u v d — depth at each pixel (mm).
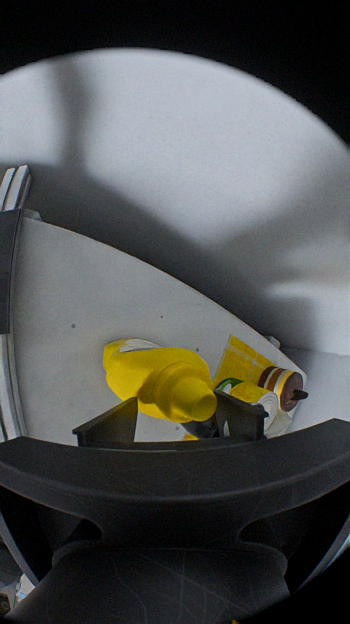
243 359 311
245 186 133
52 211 359
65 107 80
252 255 249
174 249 360
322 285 186
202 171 144
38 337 253
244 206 164
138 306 272
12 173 179
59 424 268
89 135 129
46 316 252
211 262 341
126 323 271
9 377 225
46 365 258
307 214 108
